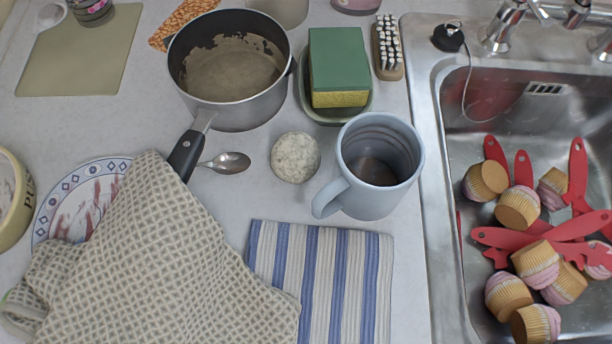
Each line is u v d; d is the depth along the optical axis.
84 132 0.484
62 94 0.505
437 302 0.397
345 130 0.377
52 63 0.528
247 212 0.442
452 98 0.592
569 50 0.544
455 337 0.383
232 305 0.382
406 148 0.402
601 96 0.573
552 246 0.541
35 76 0.519
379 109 0.499
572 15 0.475
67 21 0.562
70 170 0.462
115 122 0.490
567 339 0.527
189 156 0.388
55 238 0.416
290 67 0.447
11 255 0.417
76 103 0.503
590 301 0.553
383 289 0.397
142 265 0.331
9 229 0.395
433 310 0.394
